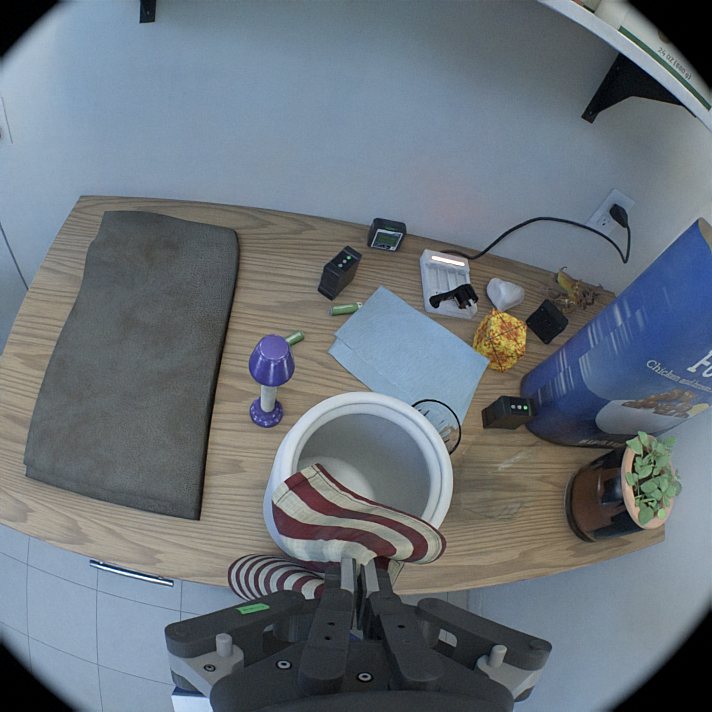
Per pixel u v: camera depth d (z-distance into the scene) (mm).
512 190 628
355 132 556
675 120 409
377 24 394
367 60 446
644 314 368
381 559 256
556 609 814
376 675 87
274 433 510
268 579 268
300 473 283
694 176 493
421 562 217
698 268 286
